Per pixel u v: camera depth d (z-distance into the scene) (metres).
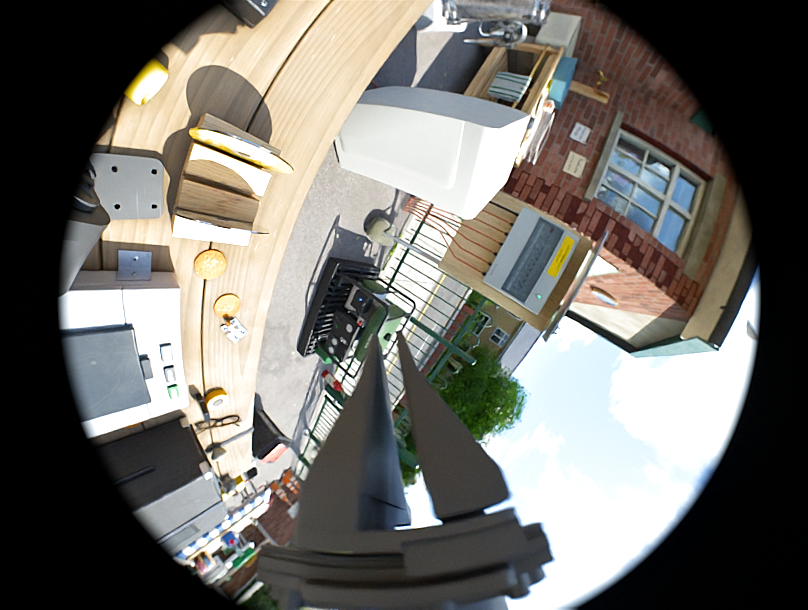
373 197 1.438
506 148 0.615
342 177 1.106
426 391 0.067
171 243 0.167
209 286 0.242
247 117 0.165
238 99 0.142
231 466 0.468
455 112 0.526
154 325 0.150
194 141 0.129
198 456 0.224
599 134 1.154
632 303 1.698
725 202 0.651
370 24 0.174
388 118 0.604
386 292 1.560
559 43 0.750
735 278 0.570
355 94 0.254
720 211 0.692
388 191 1.531
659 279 1.055
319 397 2.567
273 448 1.193
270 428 1.280
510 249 1.270
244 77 0.130
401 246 2.234
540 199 1.471
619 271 1.356
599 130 1.146
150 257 0.148
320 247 1.297
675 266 0.974
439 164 0.651
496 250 1.432
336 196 1.160
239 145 0.125
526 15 0.419
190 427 0.260
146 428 0.190
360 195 1.321
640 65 0.664
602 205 1.240
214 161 0.142
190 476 0.187
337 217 1.272
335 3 0.125
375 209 1.538
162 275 0.160
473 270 1.512
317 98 0.216
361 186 1.276
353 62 0.209
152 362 0.157
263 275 0.326
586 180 1.276
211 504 0.243
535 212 1.181
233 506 1.825
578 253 1.180
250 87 0.143
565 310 1.076
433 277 3.956
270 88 0.161
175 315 0.173
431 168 0.685
